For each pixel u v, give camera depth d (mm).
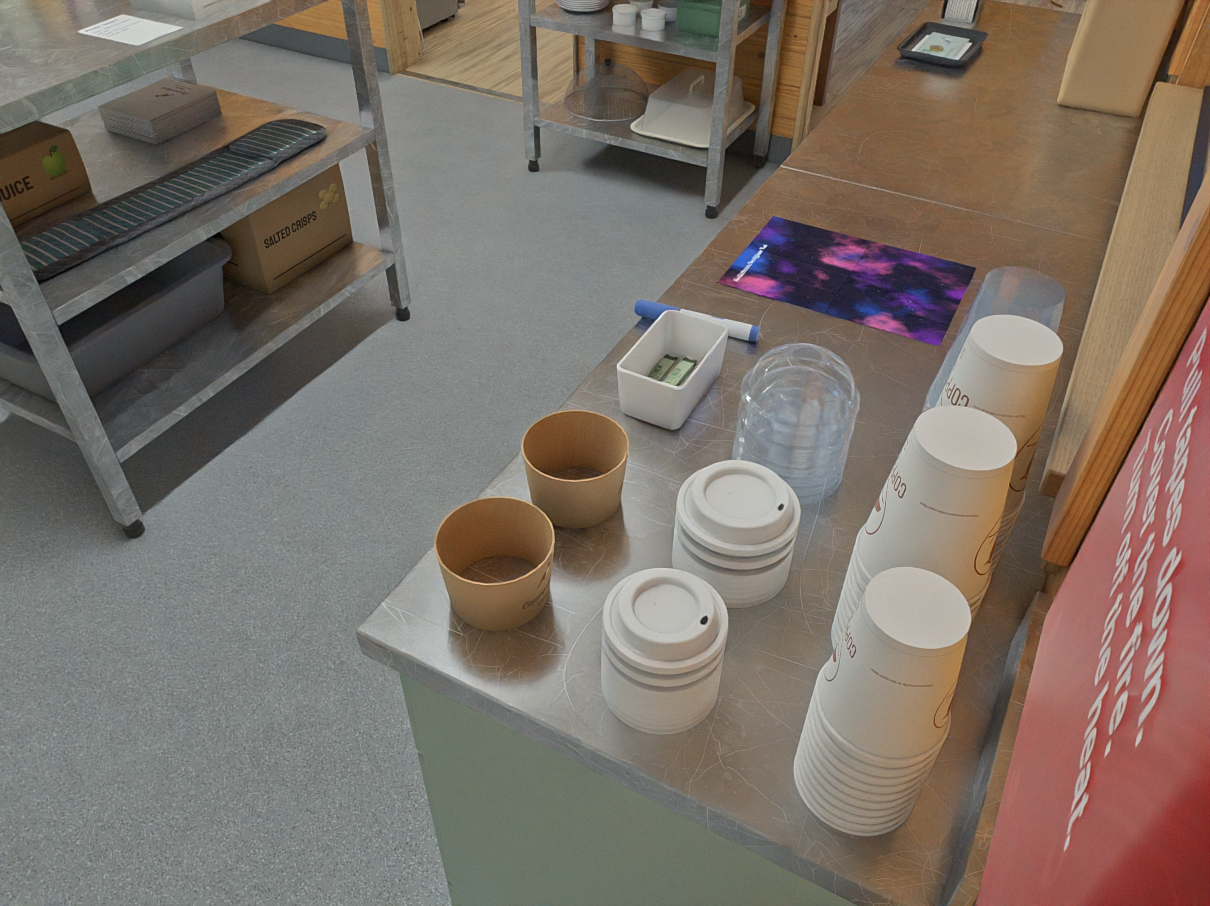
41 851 1490
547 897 849
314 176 2272
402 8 3840
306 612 1845
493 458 2181
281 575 1914
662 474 838
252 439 2222
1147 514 182
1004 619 722
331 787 1574
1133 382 555
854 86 1515
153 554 1953
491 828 816
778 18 2973
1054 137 1377
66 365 1697
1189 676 119
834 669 542
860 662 512
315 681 1728
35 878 1458
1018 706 596
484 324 2583
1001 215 1200
